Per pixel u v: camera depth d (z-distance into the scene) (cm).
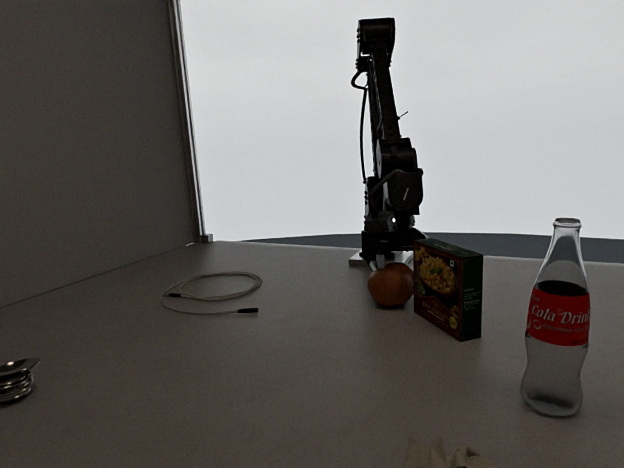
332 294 86.4
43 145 96.7
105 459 43.3
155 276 106.2
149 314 81.4
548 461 39.7
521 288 83.9
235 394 53.3
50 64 97.5
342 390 52.8
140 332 73.4
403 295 75.3
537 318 44.8
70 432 47.9
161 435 46.4
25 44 92.5
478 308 63.2
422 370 56.3
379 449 42.4
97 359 64.6
